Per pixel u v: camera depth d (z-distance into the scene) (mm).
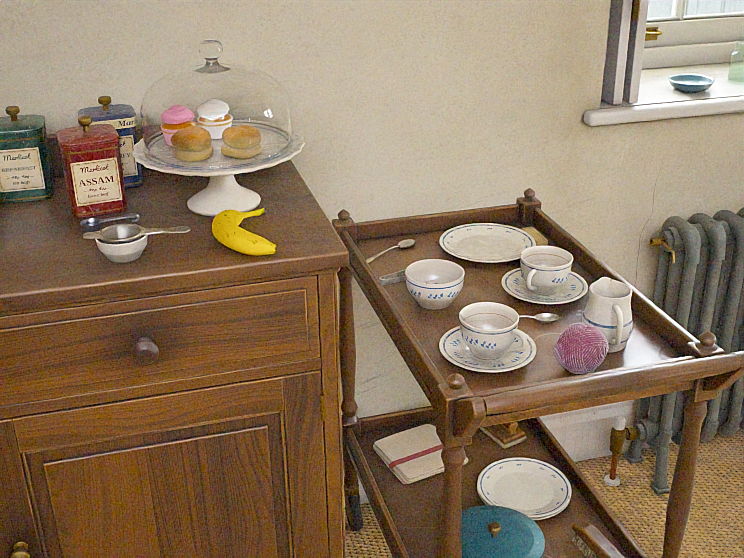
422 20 1739
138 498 1441
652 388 1329
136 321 1305
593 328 1341
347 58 1730
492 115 1861
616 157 1984
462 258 1699
